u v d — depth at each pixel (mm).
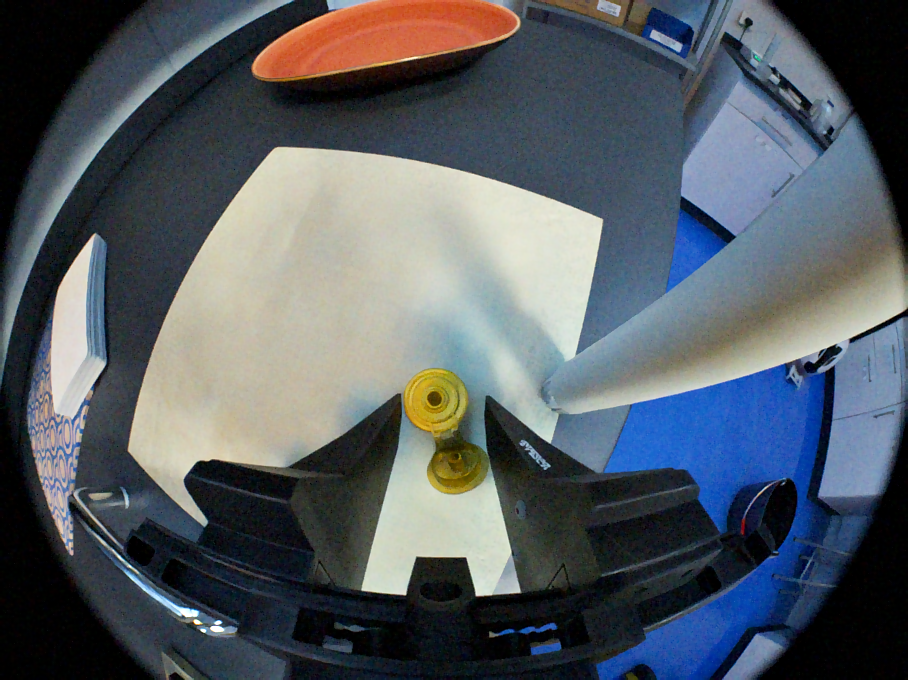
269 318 152
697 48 740
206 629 51
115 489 105
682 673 513
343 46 247
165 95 234
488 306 153
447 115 203
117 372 142
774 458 839
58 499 90
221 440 132
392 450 105
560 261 160
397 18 254
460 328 149
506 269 159
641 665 559
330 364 145
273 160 193
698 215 1184
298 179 184
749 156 706
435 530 121
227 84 268
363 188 178
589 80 231
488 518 123
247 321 152
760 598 587
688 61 698
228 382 141
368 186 178
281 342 148
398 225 168
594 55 259
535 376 142
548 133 196
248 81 259
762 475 823
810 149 440
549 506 61
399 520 123
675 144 203
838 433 660
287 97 228
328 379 142
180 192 194
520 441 86
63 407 107
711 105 733
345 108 212
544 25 294
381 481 93
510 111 205
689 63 692
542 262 160
